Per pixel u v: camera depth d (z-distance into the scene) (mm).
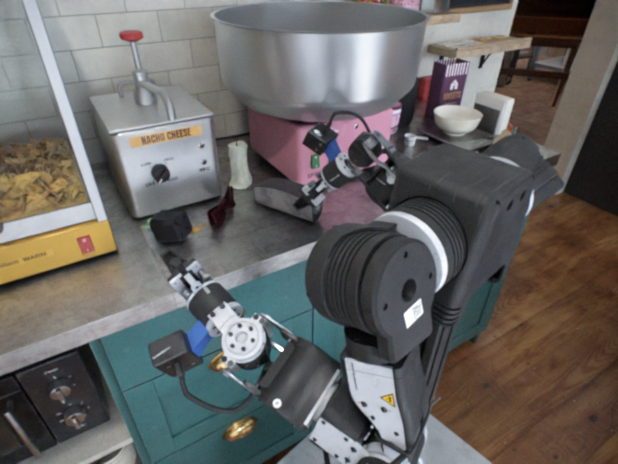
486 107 1358
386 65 849
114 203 1000
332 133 839
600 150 2654
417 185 444
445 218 415
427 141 1329
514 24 3830
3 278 739
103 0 998
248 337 511
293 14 1190
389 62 850
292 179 1042
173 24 1103
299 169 1001
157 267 805
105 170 1144
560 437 1475
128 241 874
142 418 905
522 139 540
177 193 946
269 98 877
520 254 2345
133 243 868
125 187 883
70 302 725
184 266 561
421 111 1566
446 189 422
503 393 1618
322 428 465
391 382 398
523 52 5649
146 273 790
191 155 918
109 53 1059
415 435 418
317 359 498
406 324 375
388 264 346
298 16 1196
